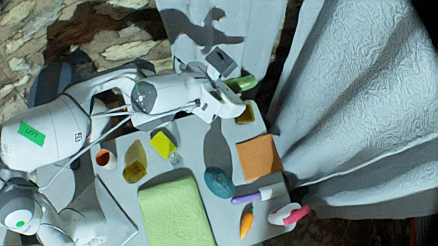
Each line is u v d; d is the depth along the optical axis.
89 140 0.989
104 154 0.951
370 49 0.473
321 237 1.481
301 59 0.944
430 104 0.299
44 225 0.490
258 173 0.914
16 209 0.253
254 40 1.011
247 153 0.942
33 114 0.292
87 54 0.876
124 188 0.920
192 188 0.874
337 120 0.720
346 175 0.995
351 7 0.448
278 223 0.727
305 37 0.815
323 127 0.845
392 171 0.595
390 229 1.239
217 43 0.953
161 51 1.048
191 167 0.939
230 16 0.780
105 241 0.826
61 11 0.610
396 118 0.447
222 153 0.952
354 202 0.845
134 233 0.843
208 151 0.957
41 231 0.480
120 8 0.713
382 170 0.687
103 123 1.013
